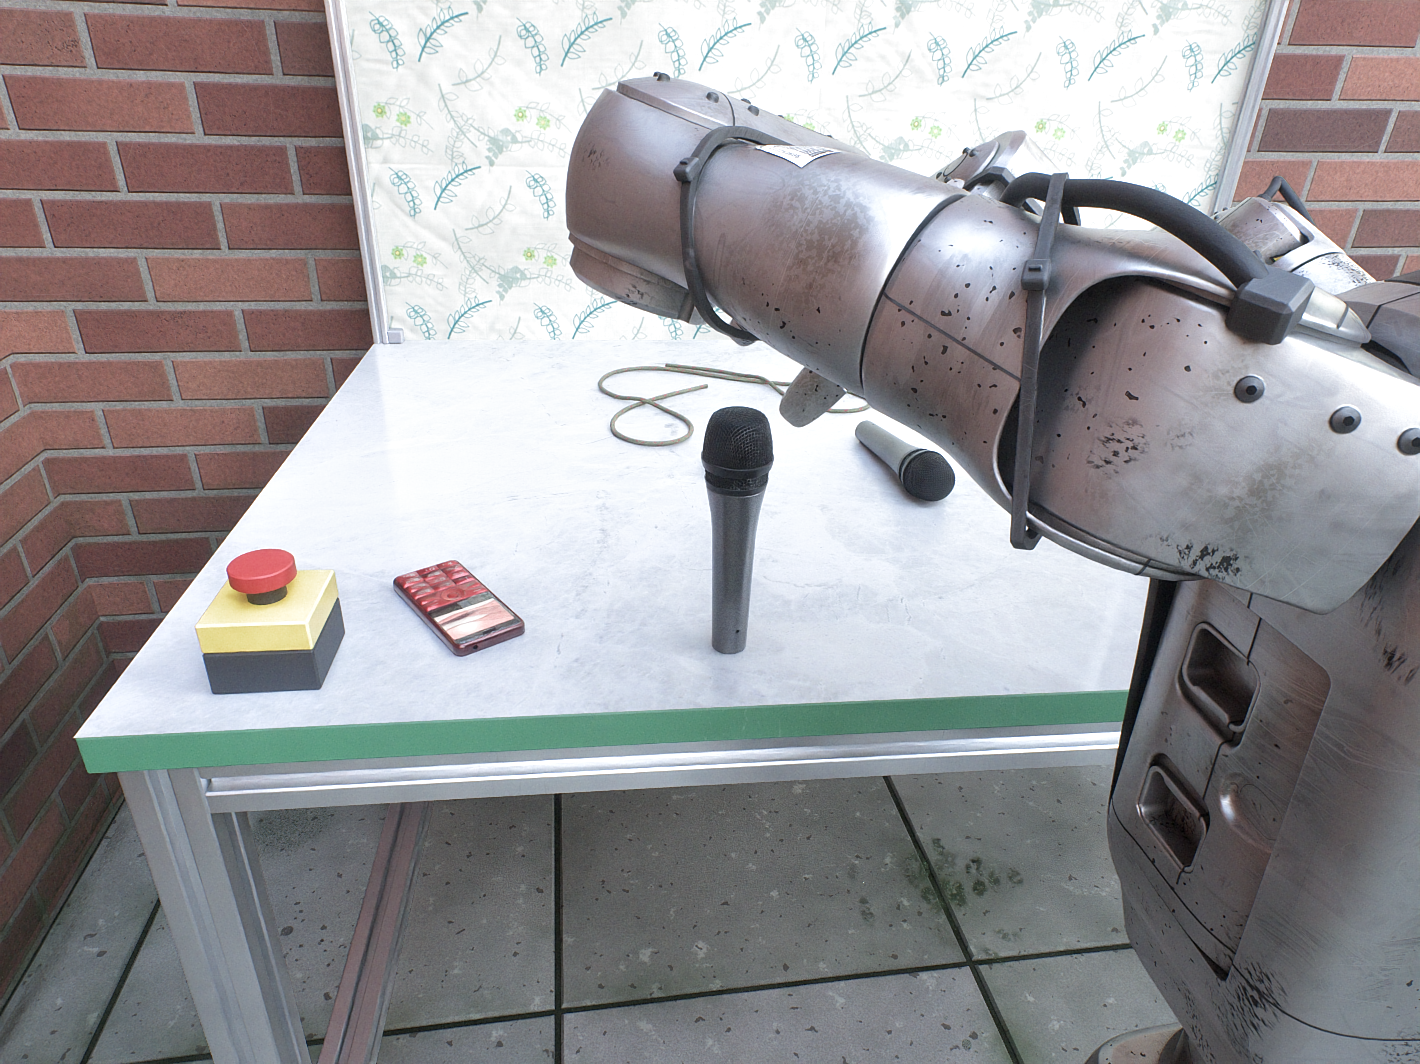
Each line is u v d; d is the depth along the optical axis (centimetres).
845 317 25.6
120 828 154.2
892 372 25.1
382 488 88.6
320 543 78.5
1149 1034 44.3
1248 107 128.9
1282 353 20.5
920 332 24.2
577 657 64.9
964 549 80.8
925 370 24.4
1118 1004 130.4
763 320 27.6
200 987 68.4
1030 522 23.8
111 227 128.9
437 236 127.0
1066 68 125.8
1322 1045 27.2
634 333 136.1
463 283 130.3
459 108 120.2
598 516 84.6
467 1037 123.3
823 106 124.7
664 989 130.2
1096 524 23.0
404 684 61.6
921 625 69.8
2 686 128.7
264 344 139.0
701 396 115.0
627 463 95.6
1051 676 64.5
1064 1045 124.7
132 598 154.5
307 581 62.6
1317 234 52.0
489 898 143.2
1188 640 30.2
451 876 146.8
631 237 29.8
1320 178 151.7
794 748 65.4
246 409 143.0
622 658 64.9
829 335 26.2
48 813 138.4
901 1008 128.7
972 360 23.6
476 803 161.0
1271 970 27.4
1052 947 138.3
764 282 26.8
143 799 60.0
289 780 61.7
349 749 58.7
